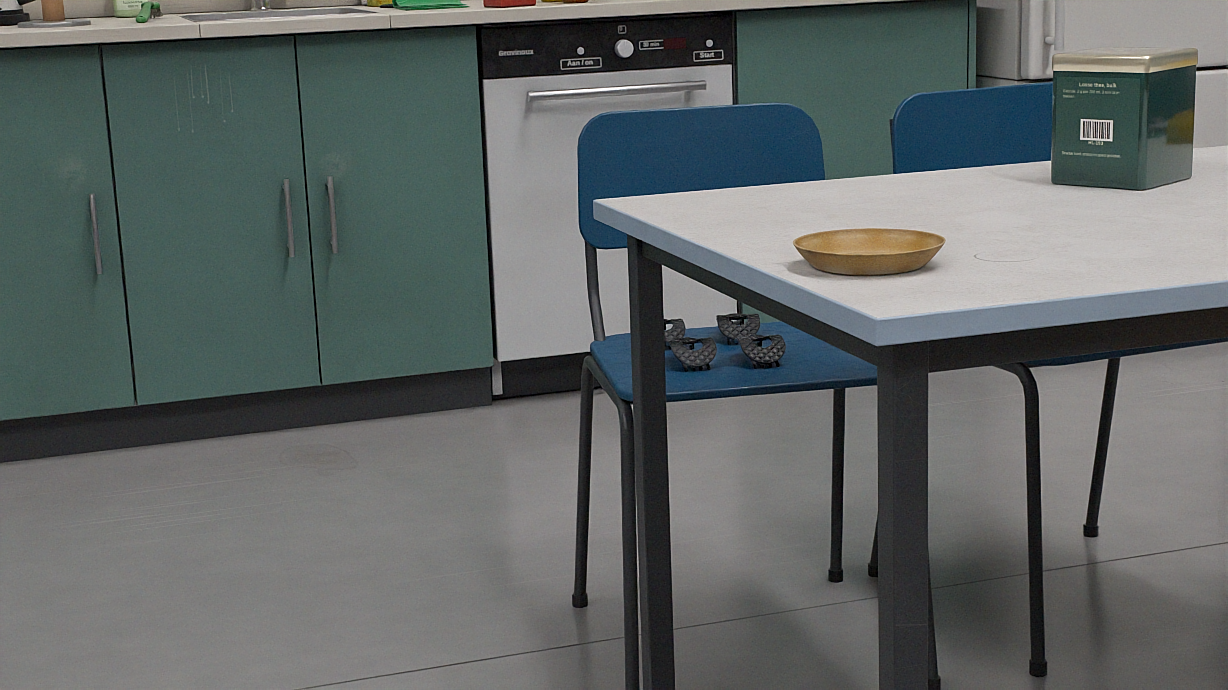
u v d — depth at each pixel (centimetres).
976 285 166.2
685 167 279.6
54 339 384.6
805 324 178.6
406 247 403.9
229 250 392.0
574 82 408.5
